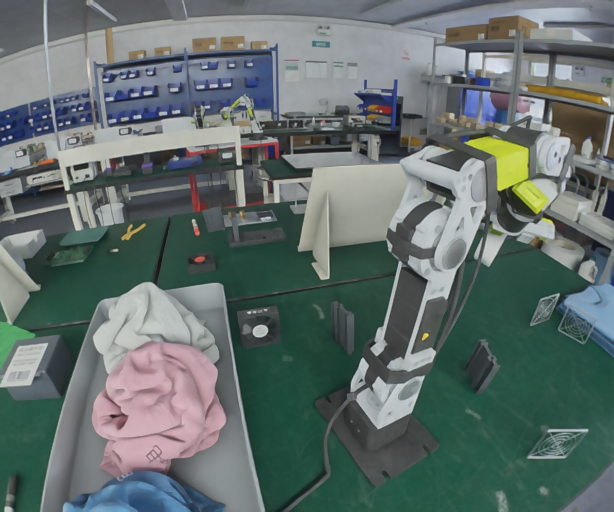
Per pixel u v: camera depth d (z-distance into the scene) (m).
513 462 0.423
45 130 4.703
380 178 0.831
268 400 0.557
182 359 0.487
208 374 0.488
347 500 0.399
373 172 0.806
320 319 0.757
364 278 0.916
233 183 3.772
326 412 0.525
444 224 0.317
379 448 0.463
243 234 1.135
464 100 3.429
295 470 0.441
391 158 6.242
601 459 0.386
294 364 0.635
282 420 0.521
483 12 3.646
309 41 5.450
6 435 0.416
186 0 3.688
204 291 0.758
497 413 0.510
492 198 0.312
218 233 1.174
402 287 0.393
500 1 3.134
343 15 5.132
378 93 3.688
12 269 0.706
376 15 4.985
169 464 0.415
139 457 0.369
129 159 5.524
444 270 0.332
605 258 1.922
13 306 0.708
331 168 0.761
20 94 4.227
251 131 3.634
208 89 5.089
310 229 0.937
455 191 0.290
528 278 0.905
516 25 2.058
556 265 0.975
